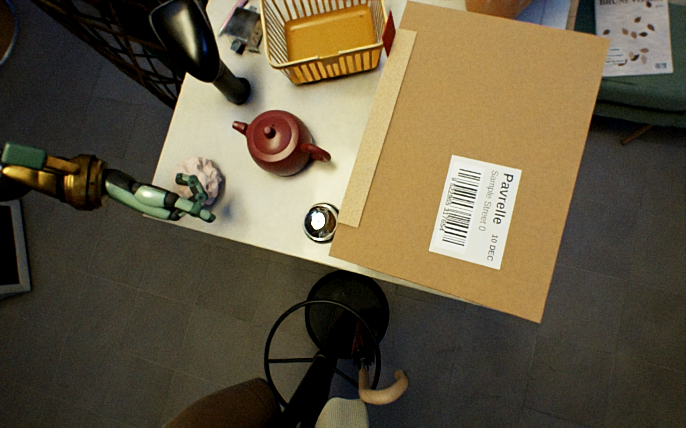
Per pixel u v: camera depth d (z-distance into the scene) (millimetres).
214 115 499
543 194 290
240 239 470
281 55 455
